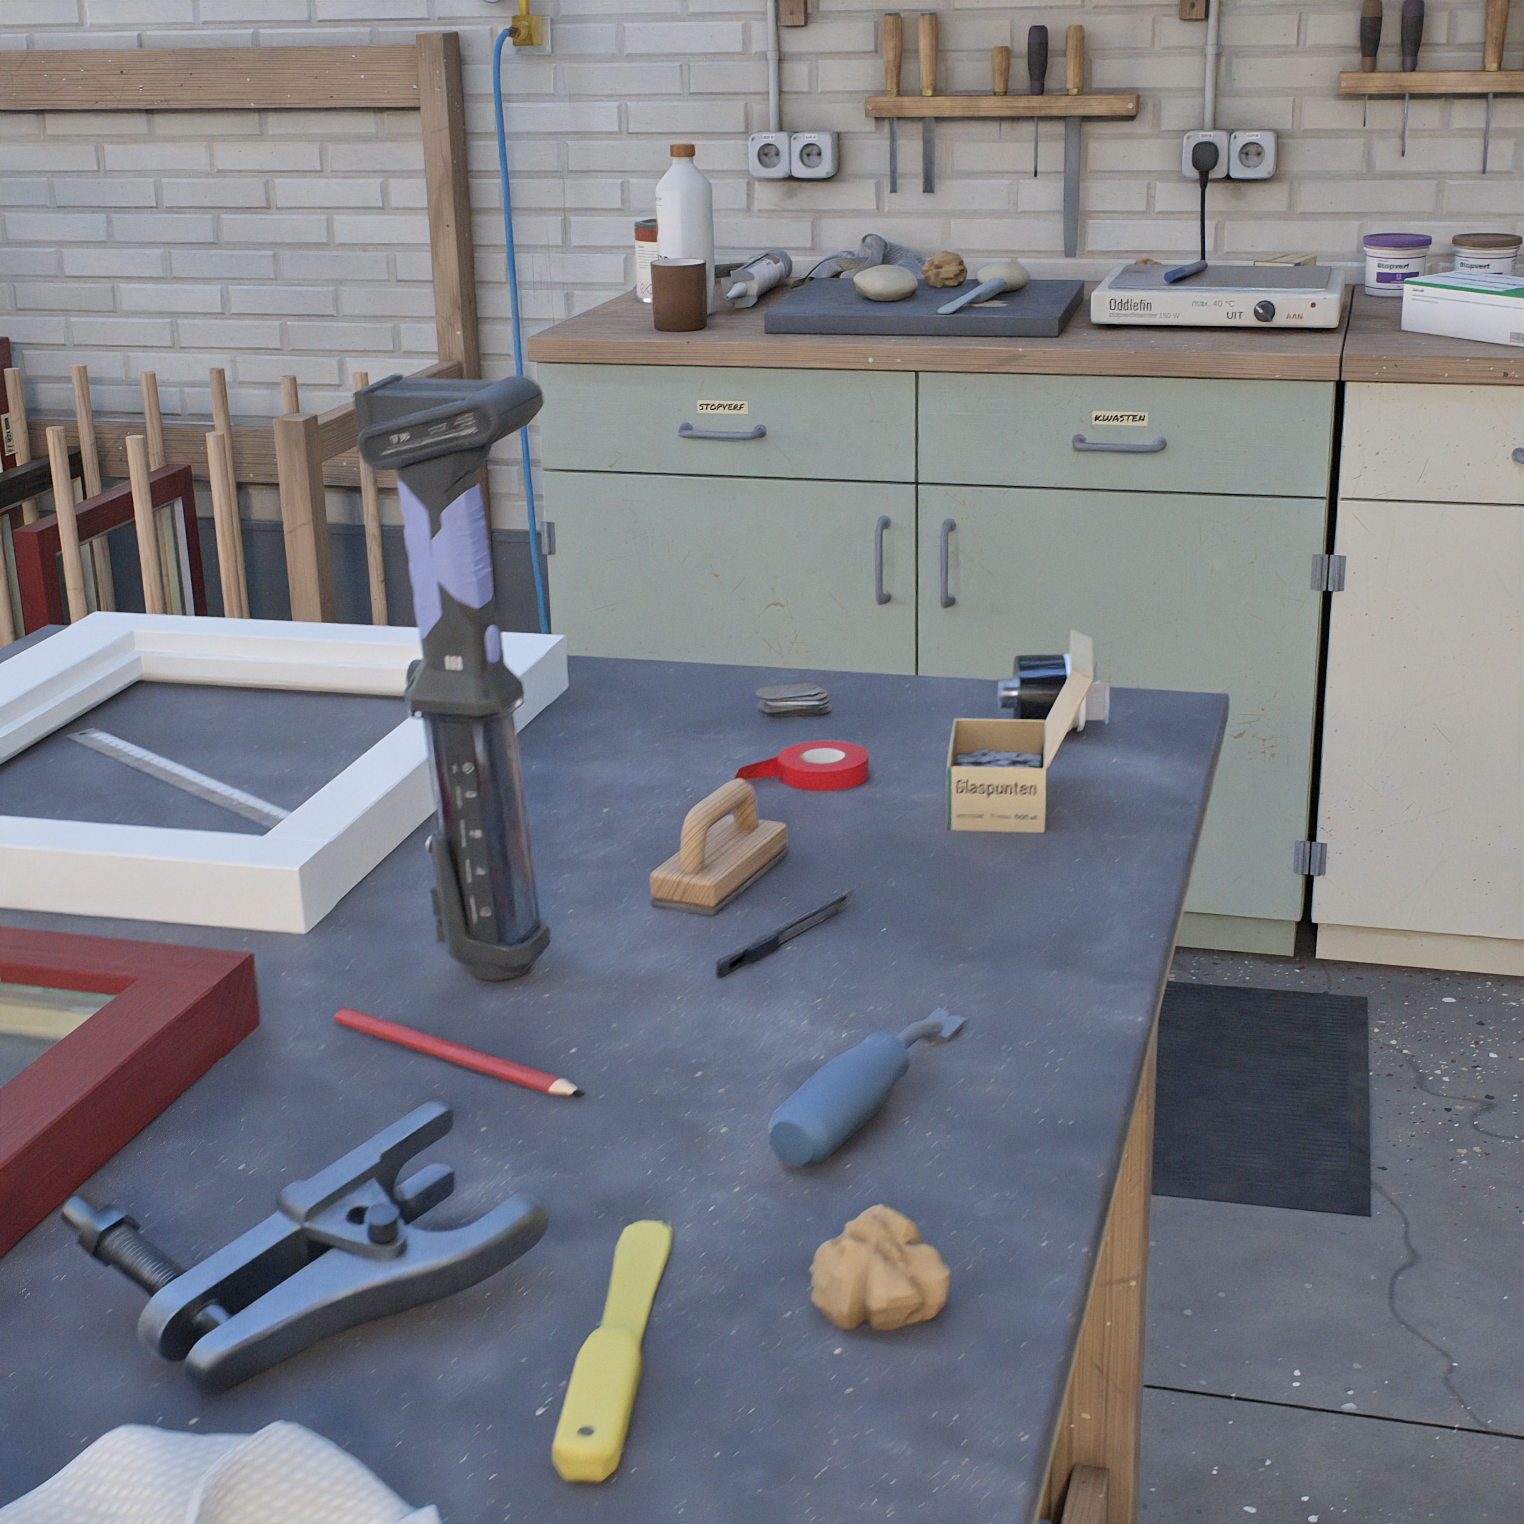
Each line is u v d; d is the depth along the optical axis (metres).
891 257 3.673
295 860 1.388
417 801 1.552
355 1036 1.258
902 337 3.192
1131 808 1.558
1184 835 1.509
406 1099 1.188
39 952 1.268
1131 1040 1.231
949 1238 1.047
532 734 1.736
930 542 3.229
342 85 3.860
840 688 1.825
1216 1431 2.296
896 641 3.292
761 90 3.721
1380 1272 2.560
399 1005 1.294
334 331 4.065
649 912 1.410
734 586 3.331
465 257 3.903
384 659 1.827
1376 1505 2.182
